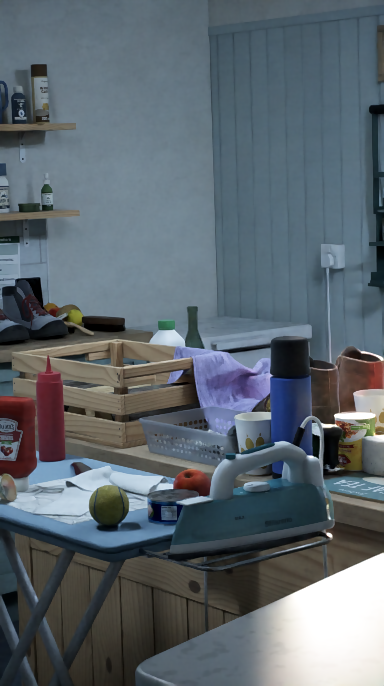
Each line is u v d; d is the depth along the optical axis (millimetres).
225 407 3358
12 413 2697
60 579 2665
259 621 1700
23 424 2698
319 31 5471
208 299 6035
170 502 2443
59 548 3401
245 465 2348
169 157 5857
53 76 5496
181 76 5864
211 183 5999
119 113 5693
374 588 1812
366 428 2893
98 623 3315
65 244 5584
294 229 5676
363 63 5319
